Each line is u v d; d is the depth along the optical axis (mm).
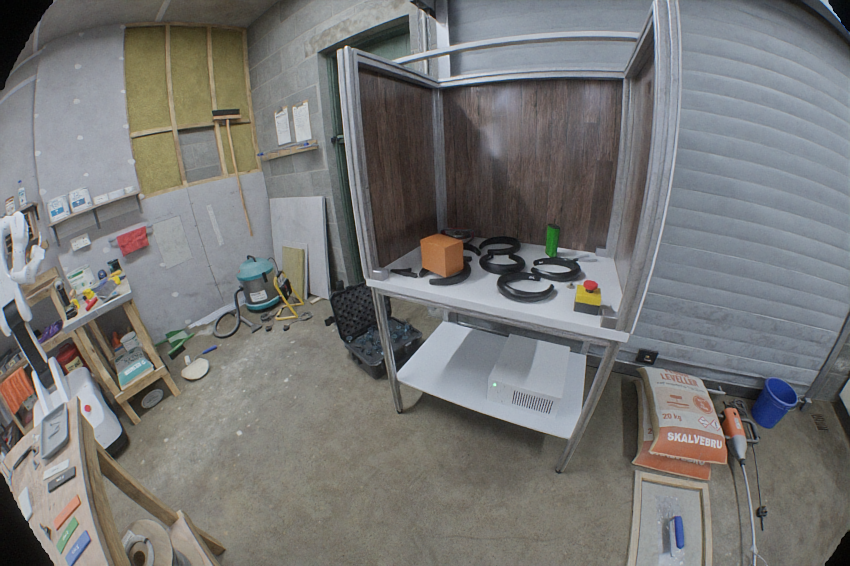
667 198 453
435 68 1305
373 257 942
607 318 620
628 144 844
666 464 843
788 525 364
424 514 849
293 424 1214
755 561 321
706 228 956
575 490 875
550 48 995
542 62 1042
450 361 1318
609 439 1055
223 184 2099
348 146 768
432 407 1329
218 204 2100
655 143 425
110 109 1055
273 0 1485
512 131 1064
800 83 449
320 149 1942
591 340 672
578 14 862
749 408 972
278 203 2420
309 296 2475
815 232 632
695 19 621
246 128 2168
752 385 1005
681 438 796
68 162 882
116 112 1107
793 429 734
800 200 648
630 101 775
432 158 1229
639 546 616
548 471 969
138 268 1554
